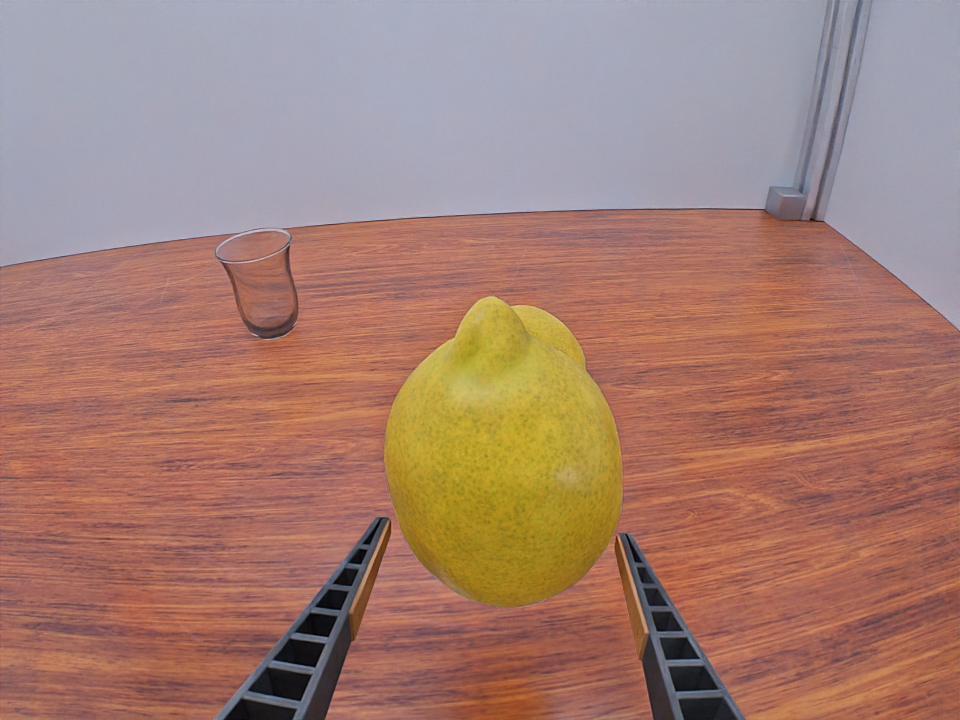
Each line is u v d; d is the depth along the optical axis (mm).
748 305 510
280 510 324
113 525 308
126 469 347
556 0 545
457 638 259
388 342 466
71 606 259
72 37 493
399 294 531
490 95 604
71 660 233
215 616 264
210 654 246
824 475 335
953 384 406
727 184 695
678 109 630
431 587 283
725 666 240
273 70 558
